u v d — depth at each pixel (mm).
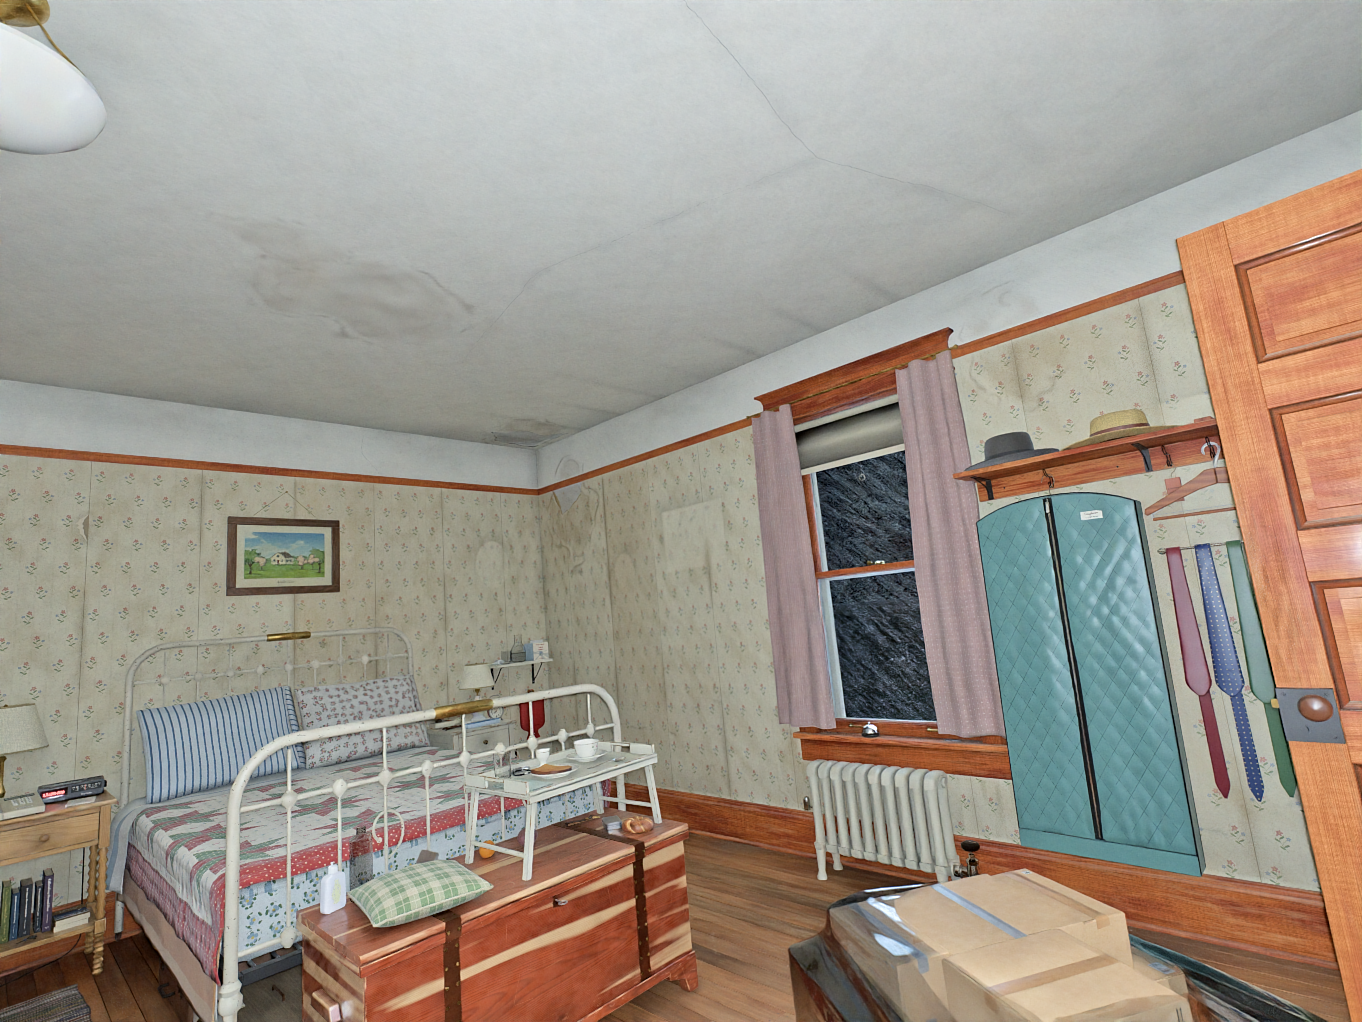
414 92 1739
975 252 2825
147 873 2634
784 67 1767
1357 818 1388
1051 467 2689
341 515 4173
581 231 2419
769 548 3597
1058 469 2674
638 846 2187
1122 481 2538
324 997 1708
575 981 1962
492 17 1548
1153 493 2468
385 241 2372
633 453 4488
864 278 2965
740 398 3867
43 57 1293
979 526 2781
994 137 2115
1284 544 1489
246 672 3615
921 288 3111
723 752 3811
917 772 2840
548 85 1756
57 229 2150
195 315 2763
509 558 4963
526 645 4863
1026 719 2607
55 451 3261
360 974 1564
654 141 1997
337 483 4189
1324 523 1448
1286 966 2091
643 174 2140
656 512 4302
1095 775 2437
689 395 4154
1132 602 2388
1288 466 1495
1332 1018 1836
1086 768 2456
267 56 1596
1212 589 2283
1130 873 2436
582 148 1999
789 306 3174
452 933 1724
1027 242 2781
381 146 1918
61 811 2766
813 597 3337
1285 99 2062
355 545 4201
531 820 1996
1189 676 2313
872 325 3305
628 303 2999
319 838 2249
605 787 2888
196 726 3265
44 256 2283
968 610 2857
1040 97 1959
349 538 4183
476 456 4916
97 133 1464
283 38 1553
